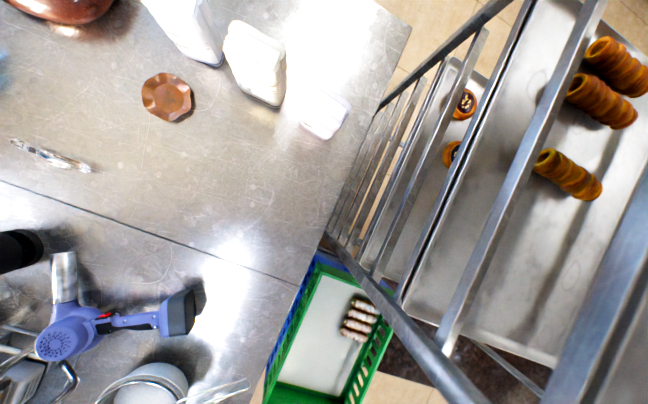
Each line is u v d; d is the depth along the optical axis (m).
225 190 0.530
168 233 0.517
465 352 1.733
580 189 0.404
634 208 0.173
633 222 0.171
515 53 0.379
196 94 0.501
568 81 0.290
